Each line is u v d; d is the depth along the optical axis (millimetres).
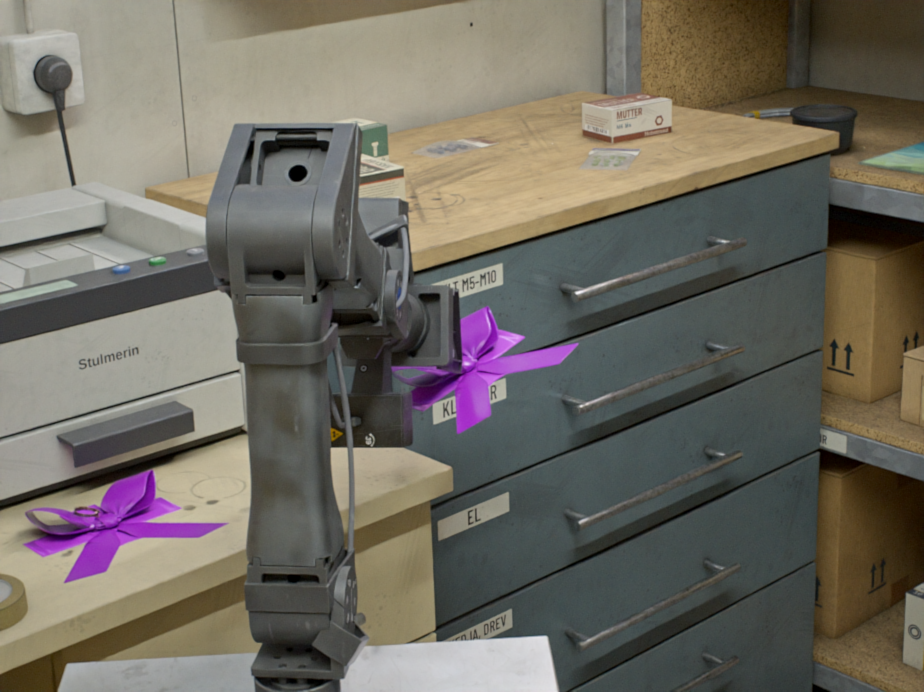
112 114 2116
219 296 1759
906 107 2732
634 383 2089
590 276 2049
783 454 2398
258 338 1175
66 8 2043
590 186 2081
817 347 2397
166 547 1578
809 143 2273
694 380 2227
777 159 2234
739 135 2313
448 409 1935
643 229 2095
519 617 2095
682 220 2141
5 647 1421
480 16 2488
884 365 2537
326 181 1168
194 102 2192
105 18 2081
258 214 1154
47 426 1671
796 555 2474
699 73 2759
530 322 1996
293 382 1181
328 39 2313
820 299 2377
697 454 2265
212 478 1722
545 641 1410
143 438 1694
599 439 2131
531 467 2056
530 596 2101
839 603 2645
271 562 1212
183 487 1704
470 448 1974
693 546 2303
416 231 1917
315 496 1203
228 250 1158
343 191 1176
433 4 2424
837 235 2574
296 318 1165
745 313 2269
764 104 2791
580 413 2023
